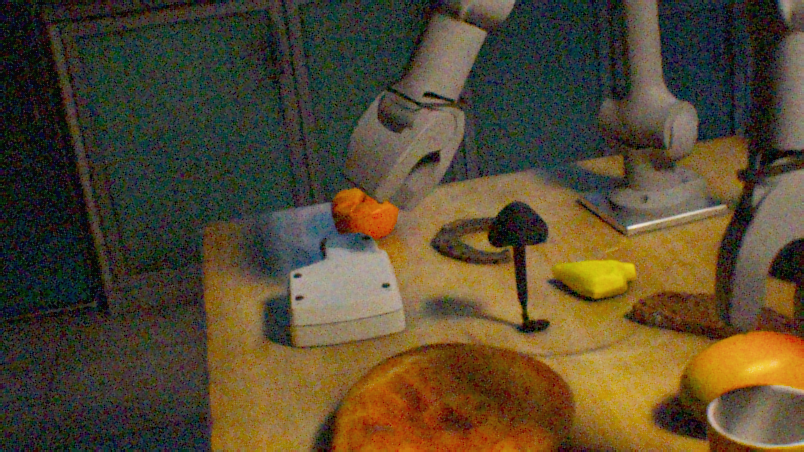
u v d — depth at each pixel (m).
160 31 2.984
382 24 3.075
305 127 3.127
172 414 2.711
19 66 2.977
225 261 1.539
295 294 1.308
